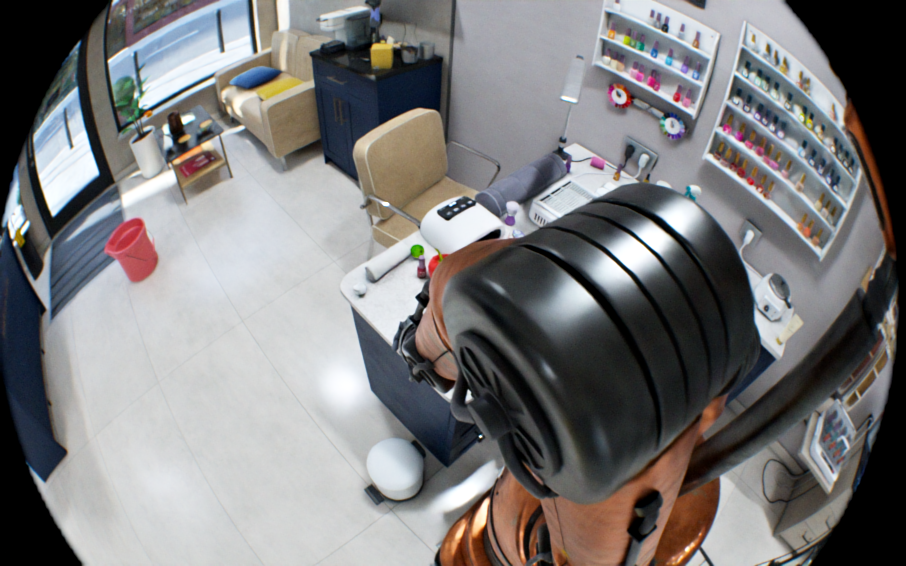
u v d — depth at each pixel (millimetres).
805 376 227
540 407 110
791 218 1103
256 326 1999
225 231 2408
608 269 111
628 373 100
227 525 1379
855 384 969
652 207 125
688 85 1181
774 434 268
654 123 1416
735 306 112
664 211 122
